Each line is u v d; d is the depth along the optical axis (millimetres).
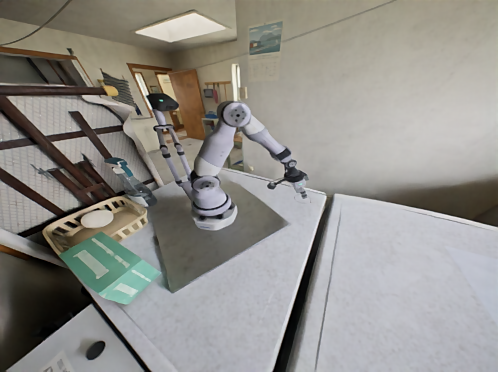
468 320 286
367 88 1027
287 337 344
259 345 264
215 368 243
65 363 255
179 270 369
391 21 822
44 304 462
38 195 437
